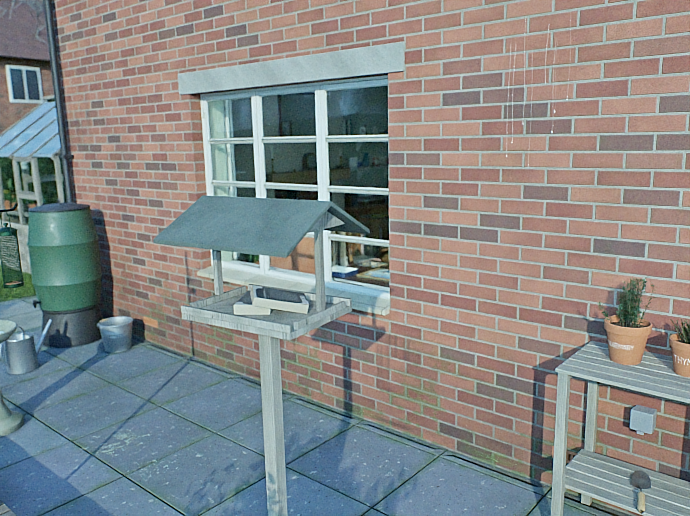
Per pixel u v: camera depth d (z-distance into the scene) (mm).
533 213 2850
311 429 3665
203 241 1691
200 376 4524
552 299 2859
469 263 3119
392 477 3131
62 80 5607
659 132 2447
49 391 4315
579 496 2934
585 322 2774
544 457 3022
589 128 2622
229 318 1747
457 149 3056
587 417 2787
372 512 2844
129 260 5352
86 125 5454
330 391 3952
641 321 2516
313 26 3537
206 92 4303
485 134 2943
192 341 4911
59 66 5600
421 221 3269
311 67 3583
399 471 3186
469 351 3207
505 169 2905
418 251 3314
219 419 3823
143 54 4697
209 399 4121
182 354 4994
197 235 1730
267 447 1951
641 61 2447
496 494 2962
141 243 5174
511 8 2758
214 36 4120
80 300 5220
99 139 5346
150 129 4804
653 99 2442
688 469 2588
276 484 1960
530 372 2996
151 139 4817
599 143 2605
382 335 3582
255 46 3878
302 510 2871
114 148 5206
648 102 2455
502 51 2819
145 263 5185
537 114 2760
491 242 3017
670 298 2523
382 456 3338
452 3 2943
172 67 4484
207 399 4121
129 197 5178
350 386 3825
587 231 2700
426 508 2864
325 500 2945
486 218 3014
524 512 2817
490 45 2852
